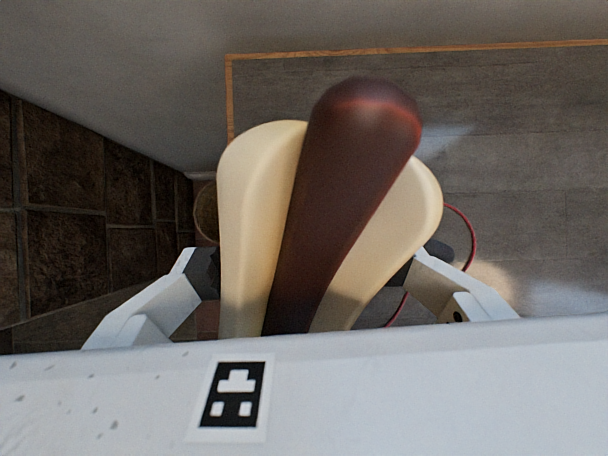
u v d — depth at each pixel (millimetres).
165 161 807
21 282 413
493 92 280
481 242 283
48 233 451
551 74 278
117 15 267
